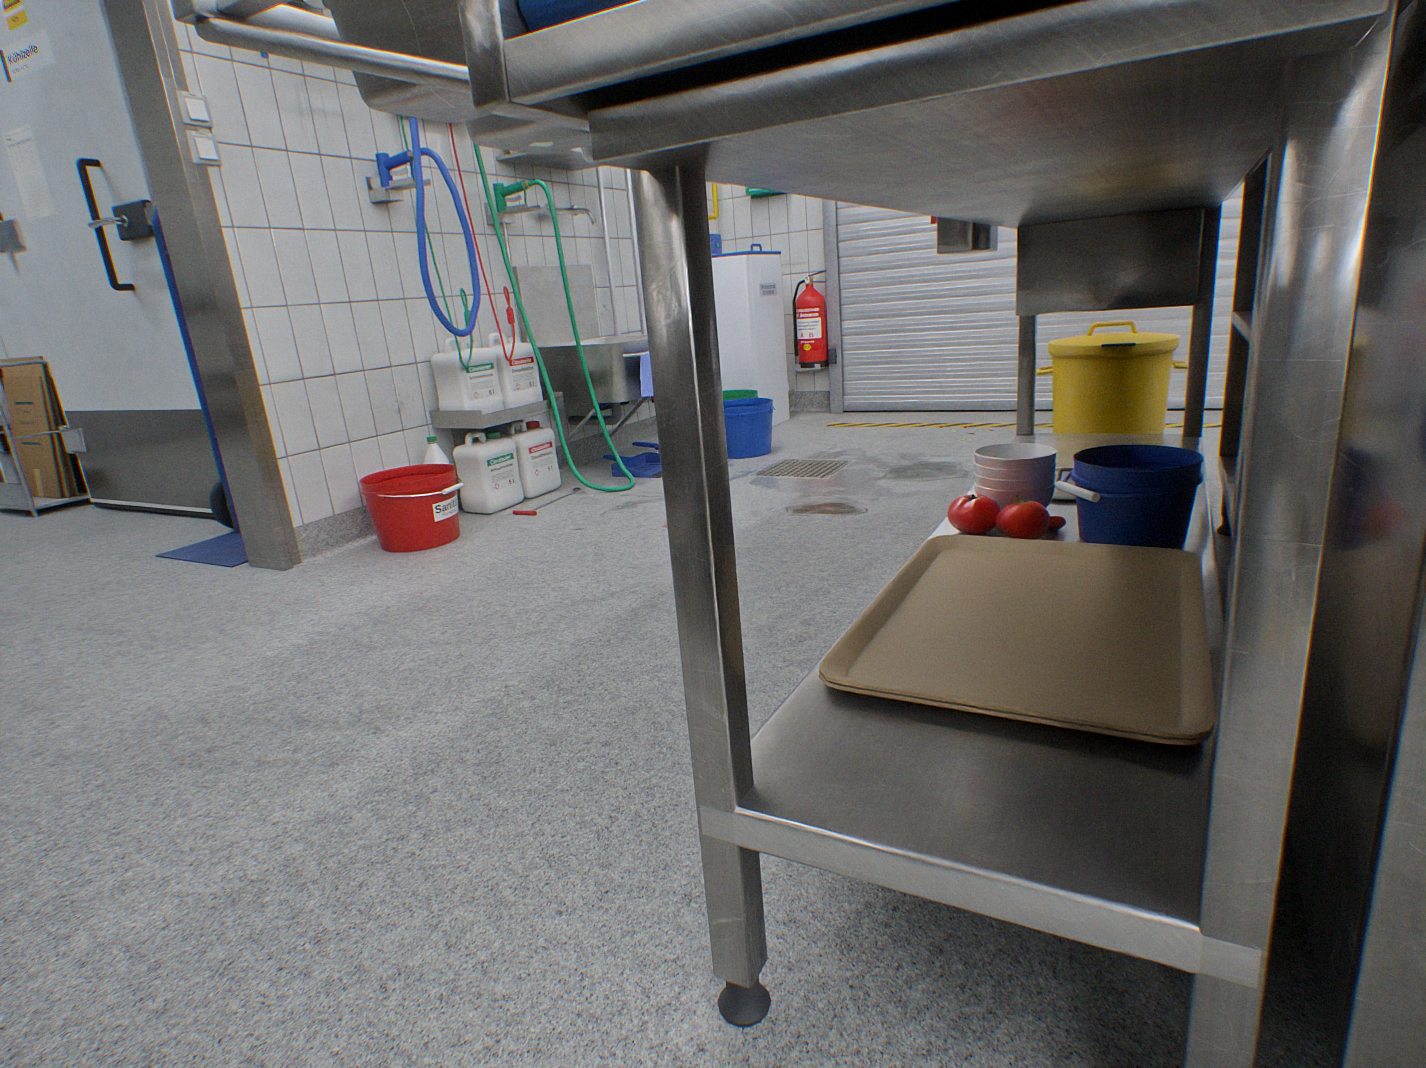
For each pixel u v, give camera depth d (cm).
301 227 230.6
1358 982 47.5
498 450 277.3
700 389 59.2
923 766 72.5
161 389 293.3
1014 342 380.4
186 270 213.3
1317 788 61.6
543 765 122.2
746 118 45.4
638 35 39.8
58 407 352.0
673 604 181.9
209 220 208.0
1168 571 109.9
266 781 124.3
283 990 84.7
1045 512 127.4
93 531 302.7
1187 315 344.9
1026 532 127.0
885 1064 71.1
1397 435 47.4
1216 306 339.0
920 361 403.5
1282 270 40.8
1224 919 51.7
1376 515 50.7
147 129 204.3
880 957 82.4
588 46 41.2
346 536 250.0
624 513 263.6
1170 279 160.3
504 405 286.5
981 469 139.1
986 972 79.6
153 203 258.7
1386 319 51.7
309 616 193.9
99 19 250.9
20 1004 85.8
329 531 244.7
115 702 156.3
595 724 132.8
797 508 251.9
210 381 222.4
